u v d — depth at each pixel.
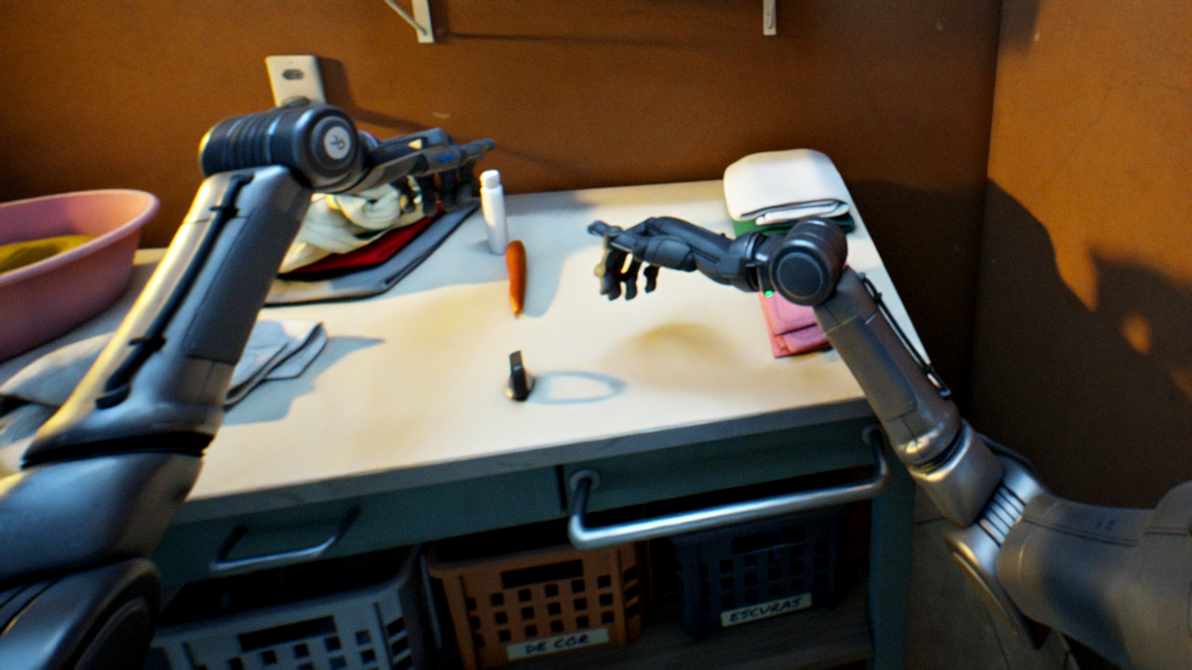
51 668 0.221
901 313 0.701
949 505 0.478
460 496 0.537
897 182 1.184
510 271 0.755
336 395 0.567
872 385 0.514
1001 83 1.143
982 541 0.458
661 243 0.561
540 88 1.000
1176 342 0.704
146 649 0.276
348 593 0.598
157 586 0.278
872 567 0.704
